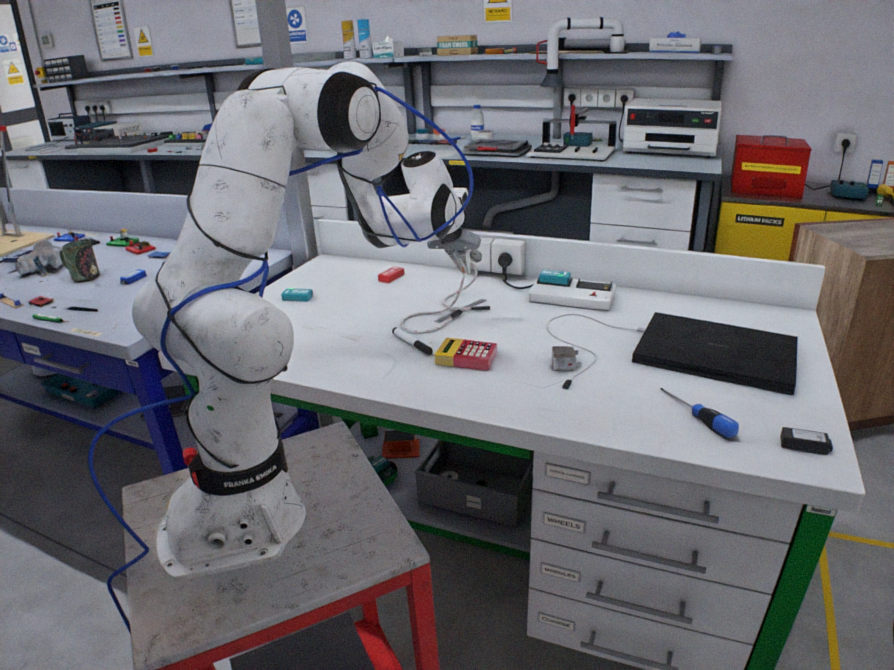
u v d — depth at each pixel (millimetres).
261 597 779
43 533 1913
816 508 915
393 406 1126
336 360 1280
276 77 788
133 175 4405
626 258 1531
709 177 2297
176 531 806
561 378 1179
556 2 2860
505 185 3337
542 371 1206
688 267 1479
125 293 1679
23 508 2024
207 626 738
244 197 708
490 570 1751
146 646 710
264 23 1575
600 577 1157
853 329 1933
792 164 2451
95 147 3492
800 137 2704
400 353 1296
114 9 3860
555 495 1110
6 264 1986
